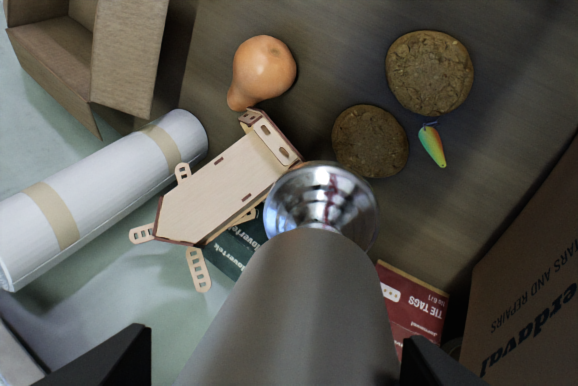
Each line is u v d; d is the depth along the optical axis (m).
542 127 0.316
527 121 0.323
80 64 0.518
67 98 0.495
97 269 0.409
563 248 0.224
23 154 0.526
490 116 0.340
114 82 0.441
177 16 0.513
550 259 0.232
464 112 0.352
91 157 0.406
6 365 0.235
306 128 0.443
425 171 0.380
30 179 0.492
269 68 0.386
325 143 0.434
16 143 0.539
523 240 0.293
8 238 0.282
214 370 0.076
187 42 0.511
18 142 0.542
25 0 0.553
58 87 0.497
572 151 0.292
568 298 0.183
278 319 0.094
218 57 0.489
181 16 0.509
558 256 0.225
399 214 0.401
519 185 0.332
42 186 0.345
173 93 0.541
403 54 0.363
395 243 0.408
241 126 0.443
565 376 0.138
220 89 0.497
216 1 0.477
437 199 0.377
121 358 0.072
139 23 0.415
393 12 0.373
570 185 0.265
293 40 0.433
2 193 0.452
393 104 0.387
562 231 0.239
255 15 0.452
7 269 0.268
